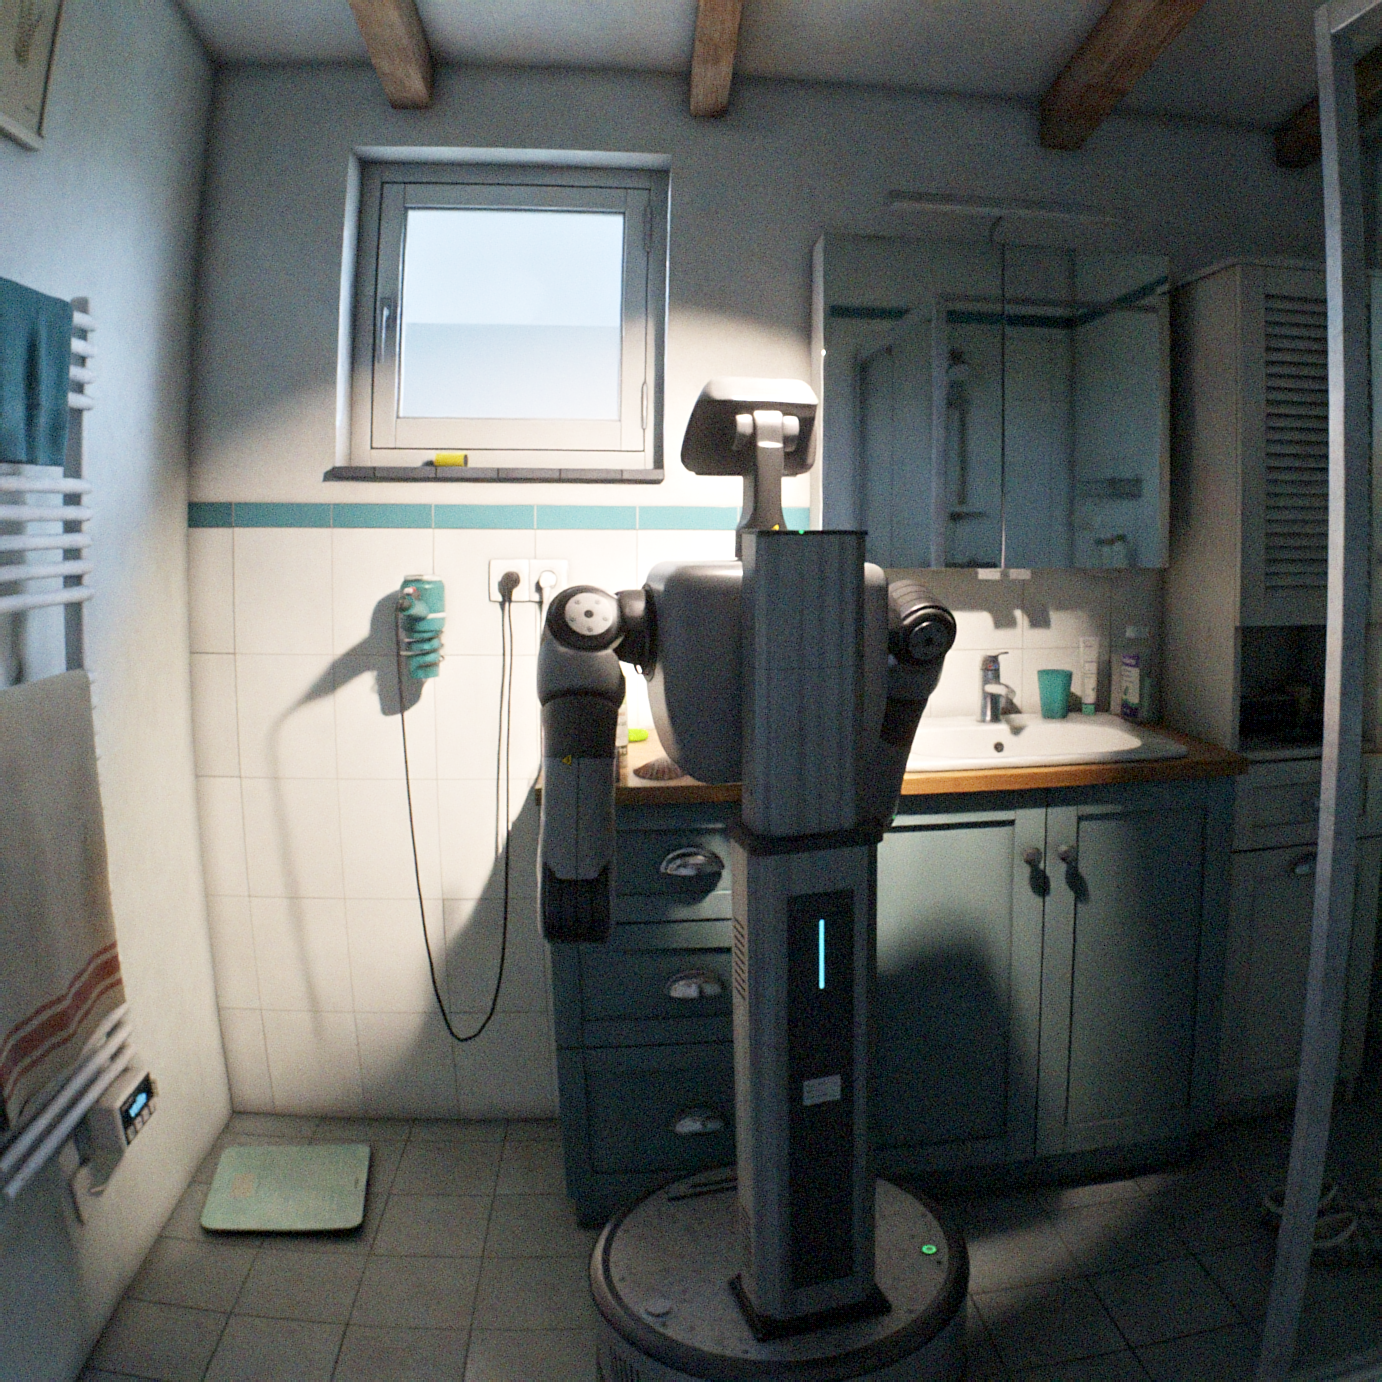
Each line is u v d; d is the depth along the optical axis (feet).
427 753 6.907
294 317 6.737
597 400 7.563
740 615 4.317
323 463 6.787
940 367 7.069
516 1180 6.252
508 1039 7.008
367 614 6.827
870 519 6.984
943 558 7.082
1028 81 7.461
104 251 5.257
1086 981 6.254
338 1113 6.761
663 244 7.573
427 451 7.263
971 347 7.110
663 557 7.211
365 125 6.810
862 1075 4.109
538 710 7.053
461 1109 6.937
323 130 6.753
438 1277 5.183
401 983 6.864
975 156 7.647
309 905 6.743
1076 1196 6.247
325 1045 6.752
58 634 4.860
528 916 7.039
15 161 4.227
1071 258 7.245
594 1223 5.843
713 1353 3.820
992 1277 5.462
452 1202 5.933
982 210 6.920
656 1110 5.752
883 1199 4.987
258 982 6.663
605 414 7.575
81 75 4.756
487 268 7.400
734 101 7.304
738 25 6.161
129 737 5.642
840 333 6.937
